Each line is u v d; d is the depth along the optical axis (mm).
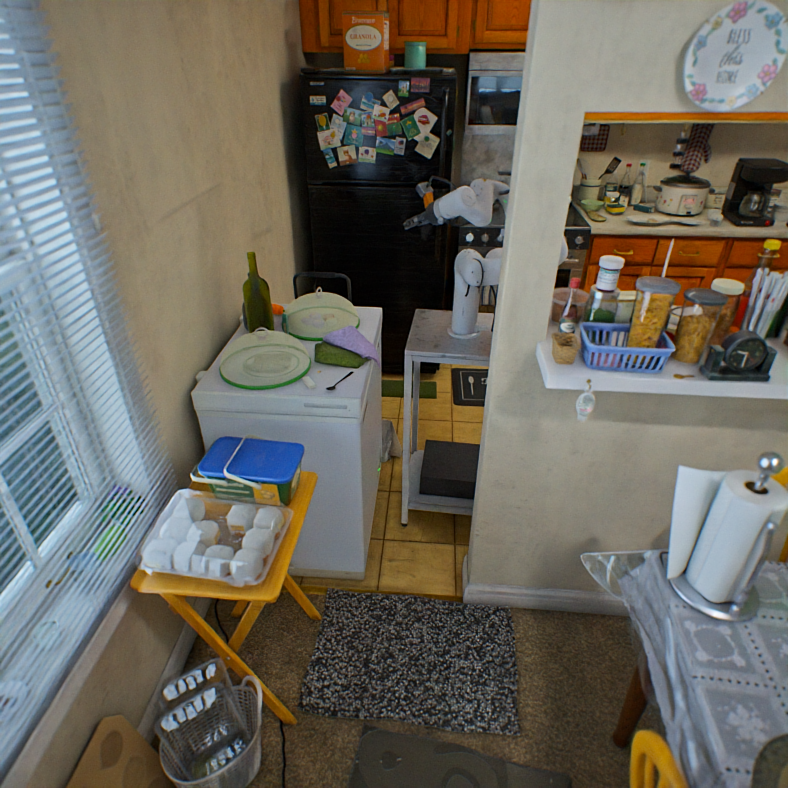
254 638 1989
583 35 1155
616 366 1367
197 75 1827
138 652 1617
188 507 1517
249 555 1376
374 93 2687
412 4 2984
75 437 1474
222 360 1914
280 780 1614
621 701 1813
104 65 1329
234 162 2183
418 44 2694
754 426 1618
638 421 1640
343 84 2677
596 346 1336
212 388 1792
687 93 1169
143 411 1542
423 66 2760
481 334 2097
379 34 2661
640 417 1632
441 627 2022
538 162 1288
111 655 1476
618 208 3422
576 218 3375
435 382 3490
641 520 1843
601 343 1511
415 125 2745
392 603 2102
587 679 1873
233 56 2131
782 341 1526
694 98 1176
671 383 1352
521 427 1683
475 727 1729
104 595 1408
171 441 1751
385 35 2693
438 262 3086
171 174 1675
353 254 3116
